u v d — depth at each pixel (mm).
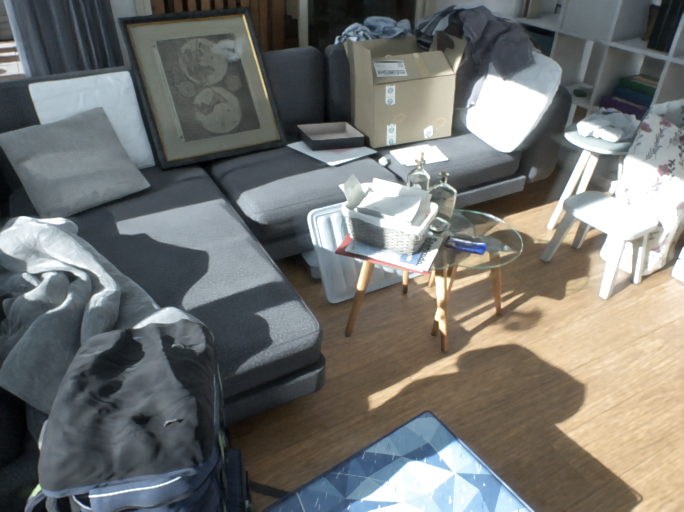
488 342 2151
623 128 2646
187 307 1640
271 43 4146
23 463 1399
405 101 2598
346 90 2955
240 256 1878
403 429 1468
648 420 1845
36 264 1543
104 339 1152
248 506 1197
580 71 3543
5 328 1445
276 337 1573
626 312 2319
